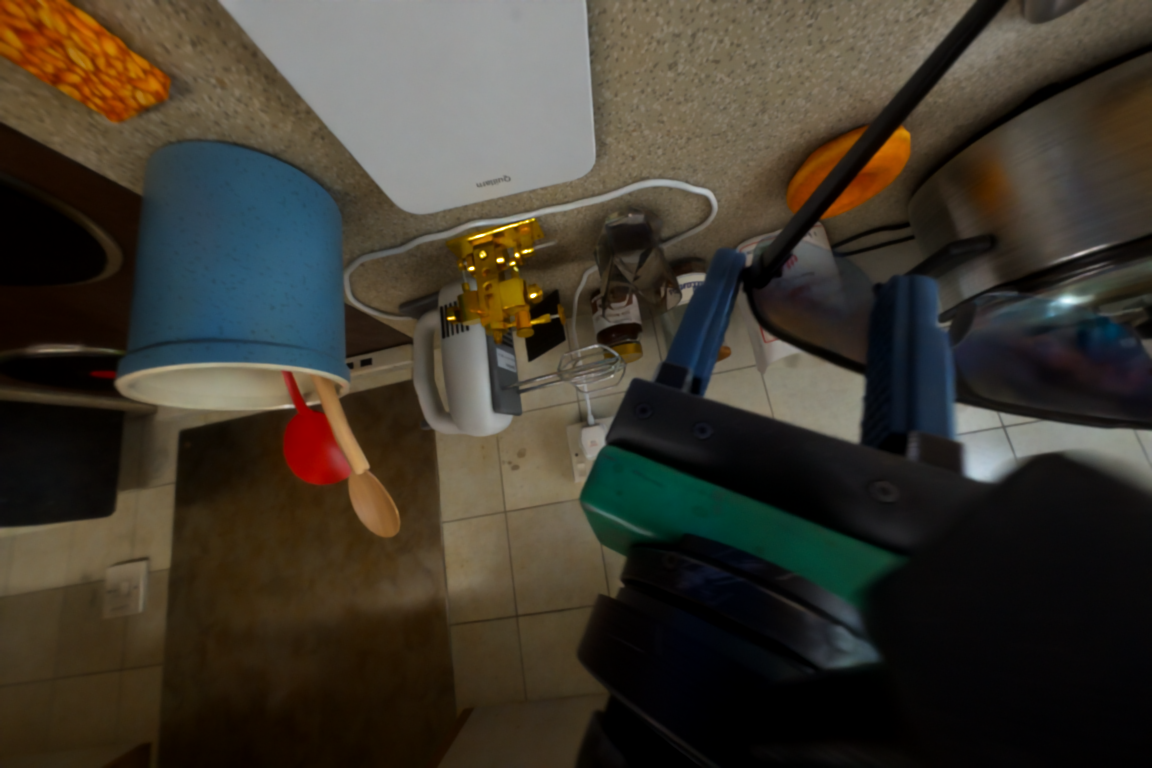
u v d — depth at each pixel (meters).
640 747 0.058
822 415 0.555
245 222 0.236
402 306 0.488
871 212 0.475
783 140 0.329
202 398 0.277
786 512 0.072
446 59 0.204
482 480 0.616
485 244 0.377
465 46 0.199
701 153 0.327
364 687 0.581
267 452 0.684
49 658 0.680
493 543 0.595
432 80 0.213
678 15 0.219
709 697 0.050
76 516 0.609
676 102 0.274
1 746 0.662
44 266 0.317
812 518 0.070
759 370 0.499
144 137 0.233
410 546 0.611
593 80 0.248
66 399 0.598
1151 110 0.280
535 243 0.413
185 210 0.226
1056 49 0.288
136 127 0.226
